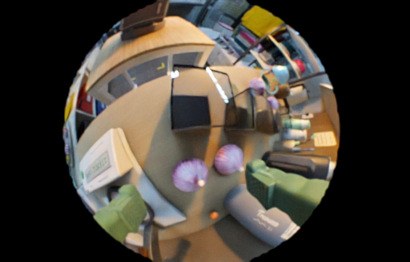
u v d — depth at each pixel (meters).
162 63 0.944
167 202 0.116
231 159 0.131
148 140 0.127
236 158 0.131
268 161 0.168
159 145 0.133
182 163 0.120
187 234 0.127
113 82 0.656
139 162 0.118
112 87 0.660
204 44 0.205
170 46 0.164
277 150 0.234
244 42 0.617
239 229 0.103
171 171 0.137
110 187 0.068
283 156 0.128
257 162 0.055
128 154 0.097
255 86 0.177
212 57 0.968
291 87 0.246
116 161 0.064
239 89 0.203
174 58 1.010
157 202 0.104
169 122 0.141
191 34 0.181
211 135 0.166
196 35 0.188
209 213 0.157
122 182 0.085
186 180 0.104
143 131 0.124
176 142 0.144
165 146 0.137
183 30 0.170
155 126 0.132
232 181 0.181
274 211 0.058
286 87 0.211
